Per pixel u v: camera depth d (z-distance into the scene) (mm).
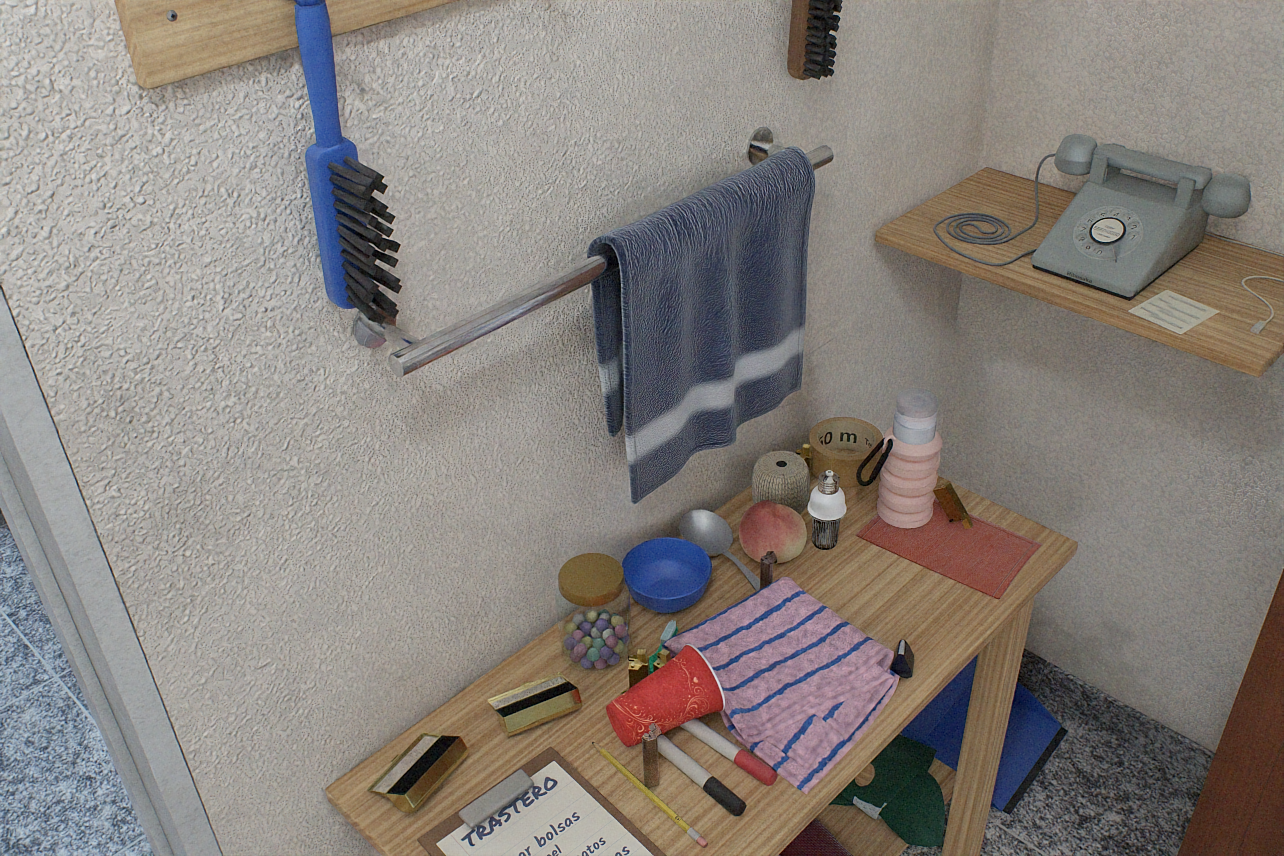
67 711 2207
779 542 1457
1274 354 1337
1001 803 1978
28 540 970
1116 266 1452
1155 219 1468
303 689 1189
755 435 1630
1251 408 1654
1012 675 1640
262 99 911
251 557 1076
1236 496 1730
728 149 1346
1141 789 1995
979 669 1646
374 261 944
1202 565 1821
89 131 826
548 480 1342
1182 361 1697
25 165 804
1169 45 1518
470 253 1125
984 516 1568
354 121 977
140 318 908
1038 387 1892
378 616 1226
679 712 1240
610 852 1162
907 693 1323
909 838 1744
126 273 886
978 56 1670
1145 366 1742
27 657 2324
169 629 1041
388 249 957
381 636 1241
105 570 971
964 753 1747
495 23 1042
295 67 920
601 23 1132
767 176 1268
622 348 1281
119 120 838
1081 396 1843
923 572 1483
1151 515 1847
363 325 1061
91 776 2083
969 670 2124
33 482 896
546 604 1431
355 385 1086
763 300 1330
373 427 1121
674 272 1193
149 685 1048
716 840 1176
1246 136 1500
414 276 1087
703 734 1267
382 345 1091
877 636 1396
